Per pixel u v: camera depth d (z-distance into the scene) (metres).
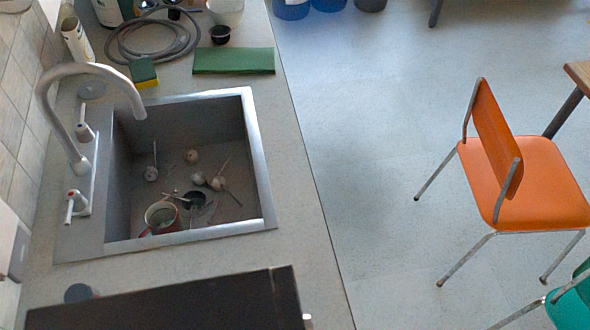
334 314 0.843
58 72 0.789
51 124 0.880
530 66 2.726
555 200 1.565
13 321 0.813
